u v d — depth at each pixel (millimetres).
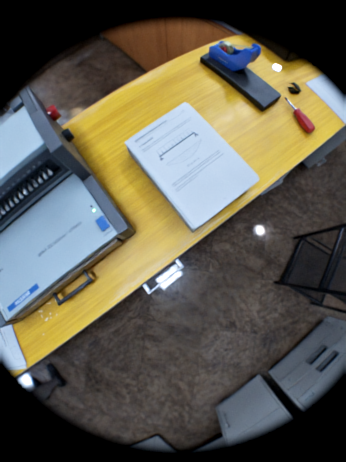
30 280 413
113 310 1339
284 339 1296
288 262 1383
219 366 1274
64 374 1263
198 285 1363
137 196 528
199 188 470
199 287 1361
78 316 478
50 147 322
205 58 580
